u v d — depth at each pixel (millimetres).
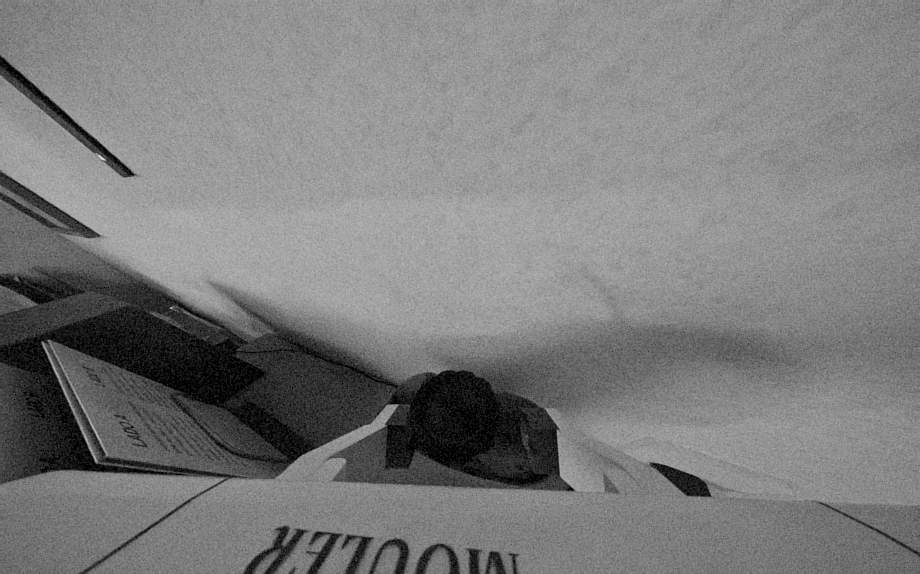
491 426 60
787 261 63
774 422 113
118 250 644
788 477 145
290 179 121
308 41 70
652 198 65
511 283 114
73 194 348
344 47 67
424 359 265
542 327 130
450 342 198
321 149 98
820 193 52
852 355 75
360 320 252
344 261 165
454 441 58
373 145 87
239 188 148
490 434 58
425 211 101
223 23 76
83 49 110
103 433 142
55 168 282
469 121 69
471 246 106
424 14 56
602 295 97
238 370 455
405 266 139
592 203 72
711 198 60
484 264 111
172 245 340
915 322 62
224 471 184
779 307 73
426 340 218
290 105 88
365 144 88
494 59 57
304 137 97
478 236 100
